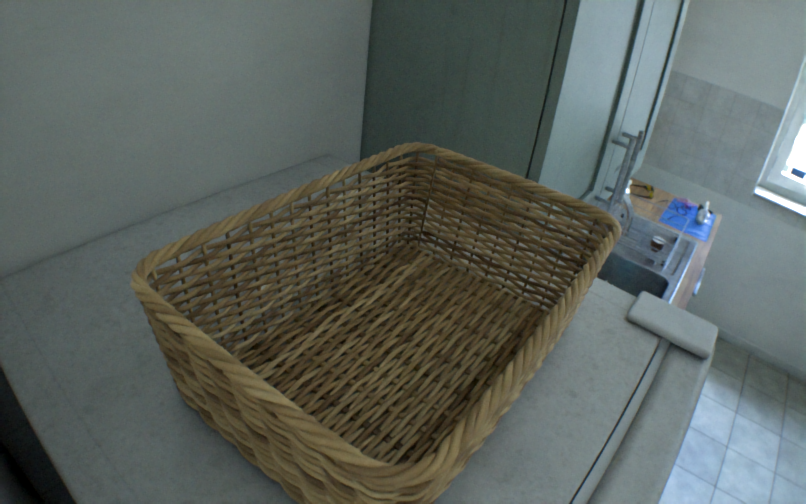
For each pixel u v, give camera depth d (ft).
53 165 1.616
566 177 2.681
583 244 1.562
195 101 1.977
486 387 1.404
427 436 1.236
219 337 1.341
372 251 1.961
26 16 1.321
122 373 1.322
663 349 1.688
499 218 1.722
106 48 1.586
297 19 2.180
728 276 9.203
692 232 7.178
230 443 1.185
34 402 1.185
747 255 8.796
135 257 1.782
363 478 0.723
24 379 1.242
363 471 0.712
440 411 1.306
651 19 2.760
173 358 1.108
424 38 2.363
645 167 9.639
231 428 1.094
